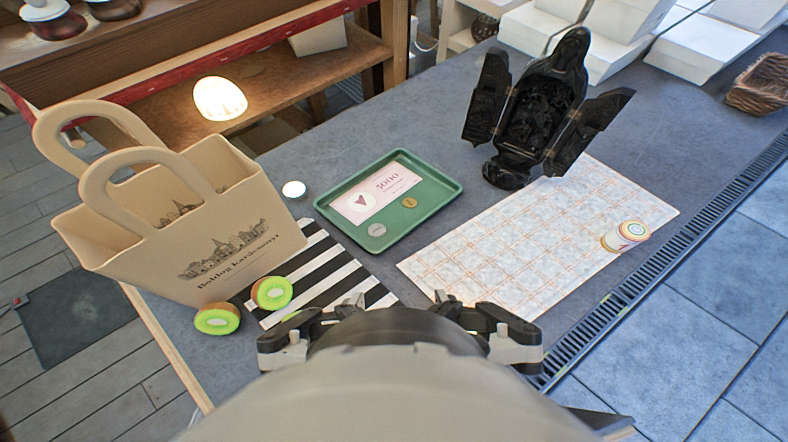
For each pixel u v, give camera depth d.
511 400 0.053
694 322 1.346
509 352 0.162
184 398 1.252
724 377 1.246
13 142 1.924
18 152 1.884
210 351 0.483
